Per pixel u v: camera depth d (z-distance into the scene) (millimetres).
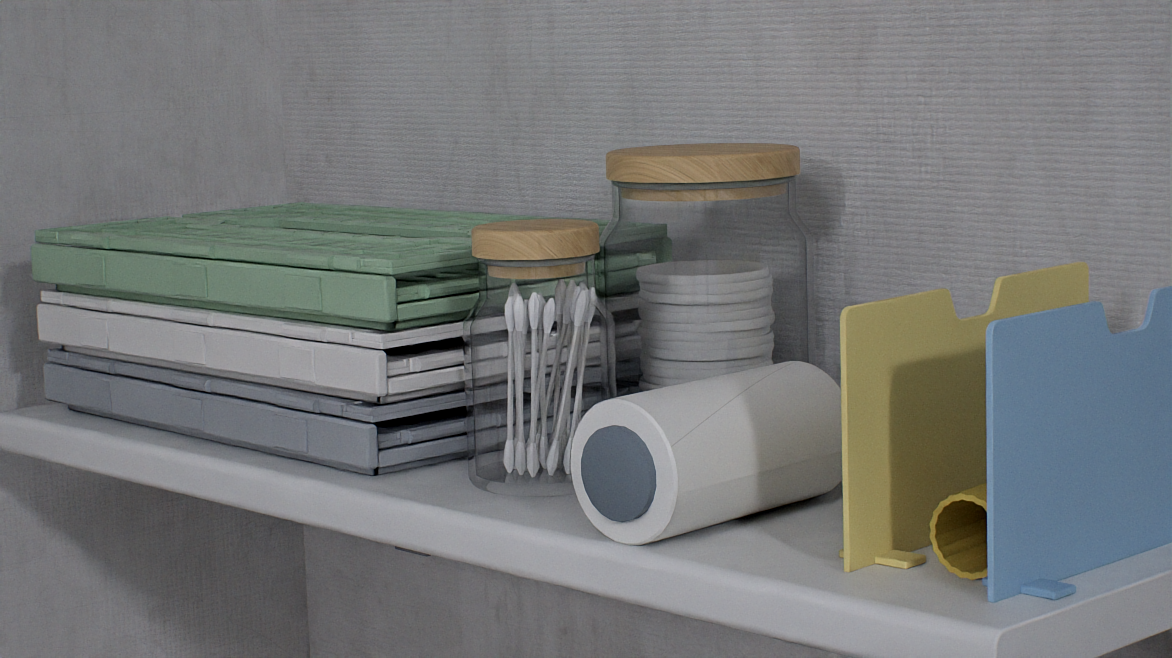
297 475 916
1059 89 877
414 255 904
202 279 970
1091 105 868
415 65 1168
